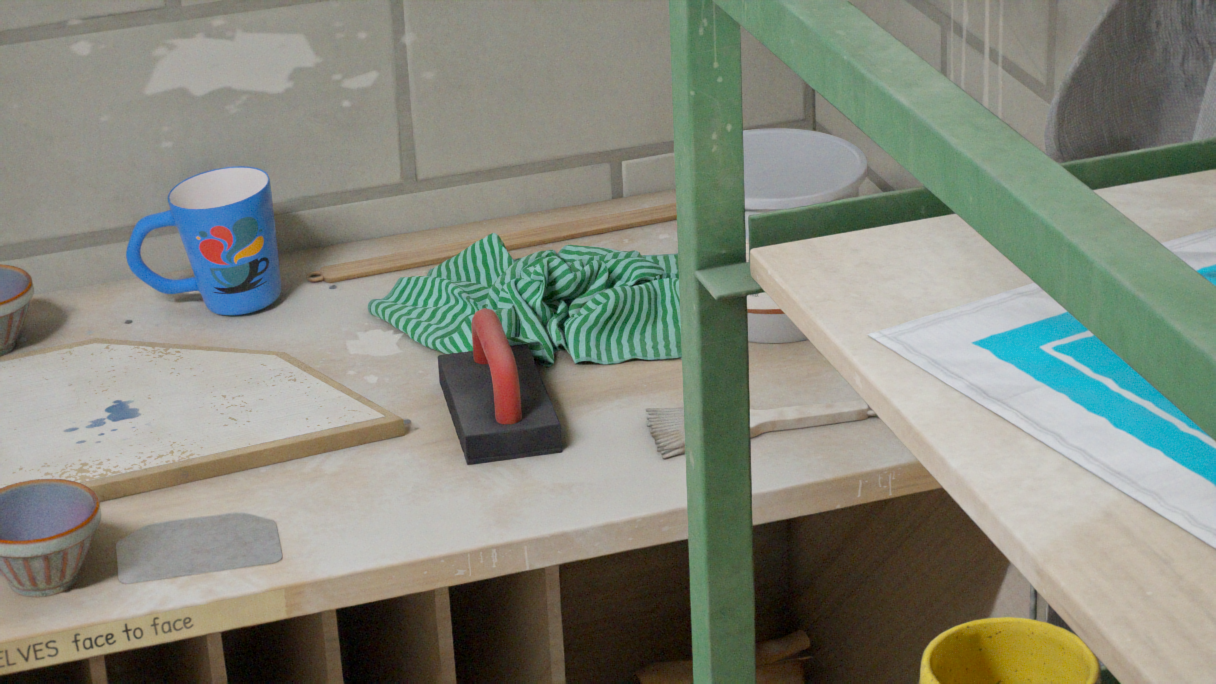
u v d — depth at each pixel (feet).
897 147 3.038
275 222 8.079
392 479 6.783
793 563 9.051
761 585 9.124
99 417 7.049
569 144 8.271
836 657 8.782
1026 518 3.105
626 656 9.073
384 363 7.388
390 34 7.947
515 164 8.246
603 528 6.547
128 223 7.939
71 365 7.341
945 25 7.369
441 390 7.223
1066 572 2.992
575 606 8.927
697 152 3.804
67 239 7.904
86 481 6.735
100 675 6.796
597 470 6.778
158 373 7.271
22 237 7.855
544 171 8.289
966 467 3.221
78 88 7.723
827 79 3.218
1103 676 4.431
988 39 7.095
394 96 8.032
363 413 7.002
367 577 6.399
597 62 8.185
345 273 7.899
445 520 6.582
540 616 7.222
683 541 8.952
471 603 8.136
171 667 8.130
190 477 6.808
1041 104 6.843
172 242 8.007
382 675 8.097
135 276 8.015
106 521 6.653
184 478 6.803
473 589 8.067
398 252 8.069
